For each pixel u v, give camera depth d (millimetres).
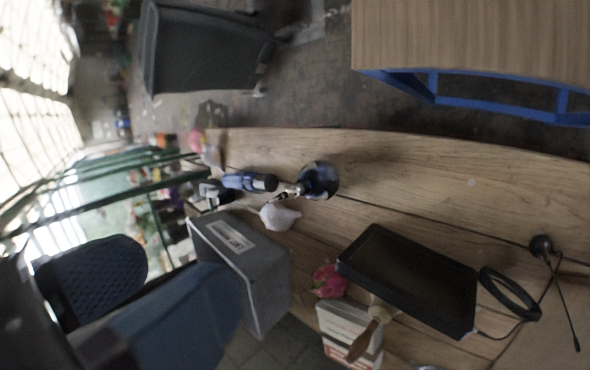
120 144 9530
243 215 660
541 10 87
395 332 366
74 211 946
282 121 1510
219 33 889
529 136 559
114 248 86
